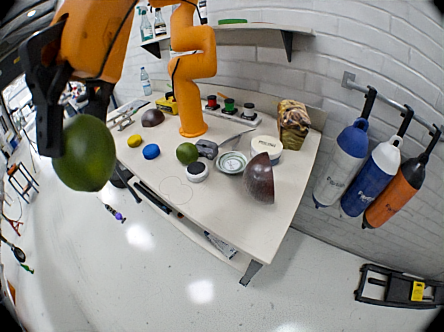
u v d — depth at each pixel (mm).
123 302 754
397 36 205
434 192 311
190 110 581
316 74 528
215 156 536
